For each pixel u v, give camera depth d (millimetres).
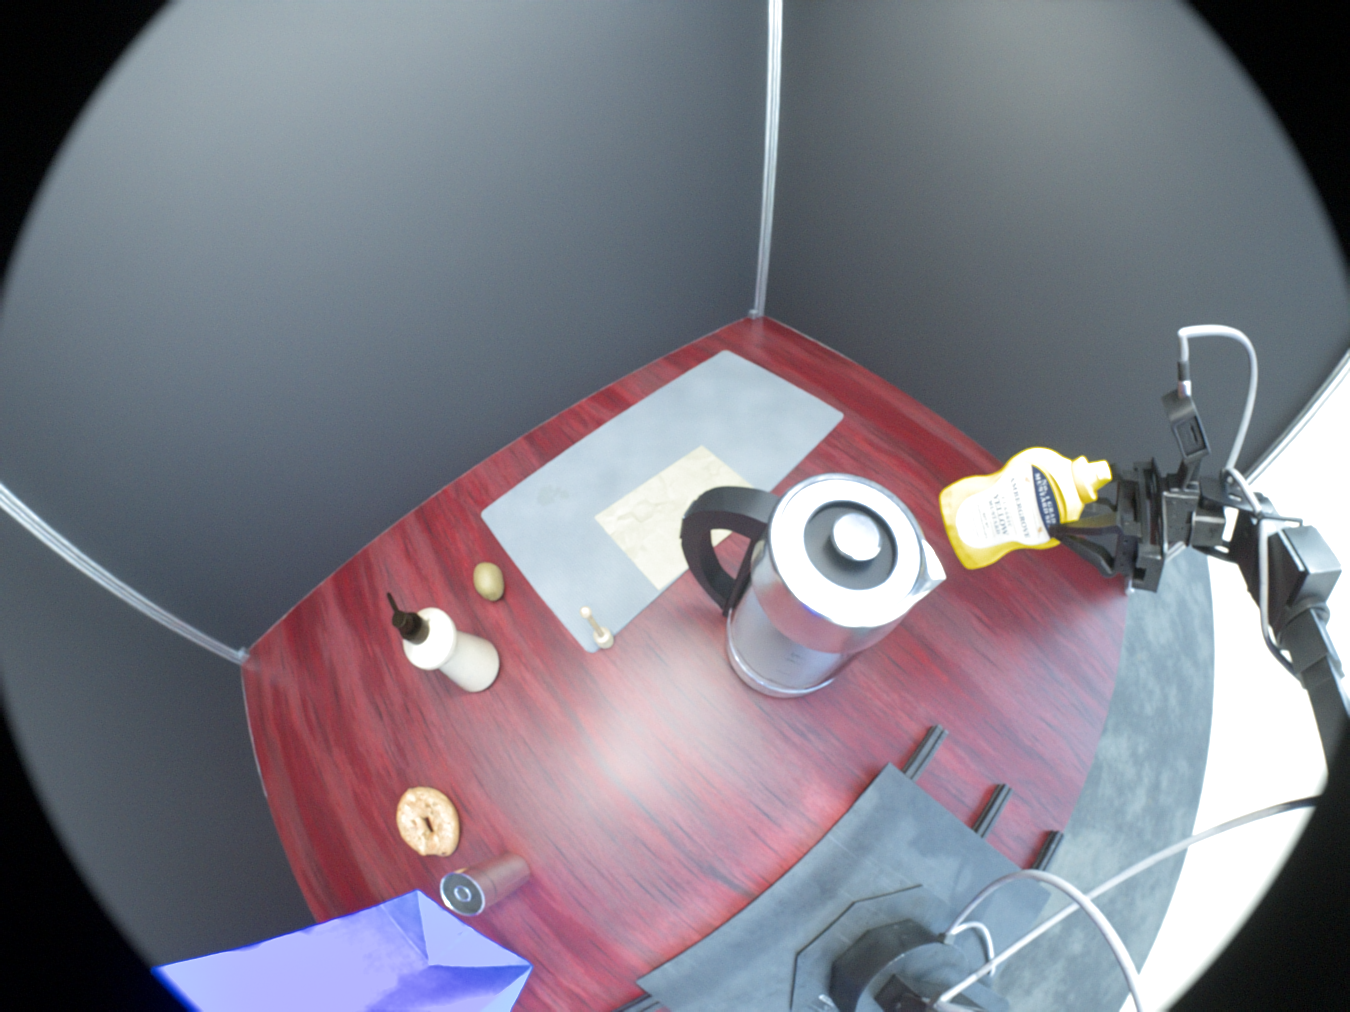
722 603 422
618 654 453
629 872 291
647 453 640
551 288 539
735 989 176
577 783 357
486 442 633
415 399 488
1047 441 509
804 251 717
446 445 575
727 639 417
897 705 391
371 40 127
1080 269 308
